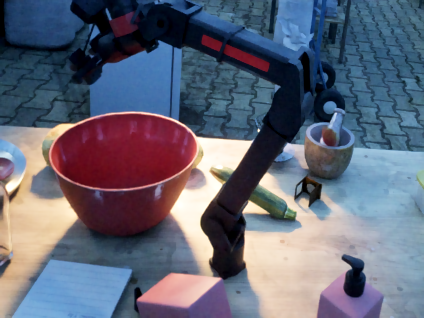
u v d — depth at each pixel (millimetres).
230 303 971
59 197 1153
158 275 1003
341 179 1382
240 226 1035
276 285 1026
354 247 1158
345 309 830
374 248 1165
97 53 975
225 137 3009
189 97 3363
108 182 1188
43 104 3016
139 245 1064
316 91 3739
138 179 1215
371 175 1421
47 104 3023
